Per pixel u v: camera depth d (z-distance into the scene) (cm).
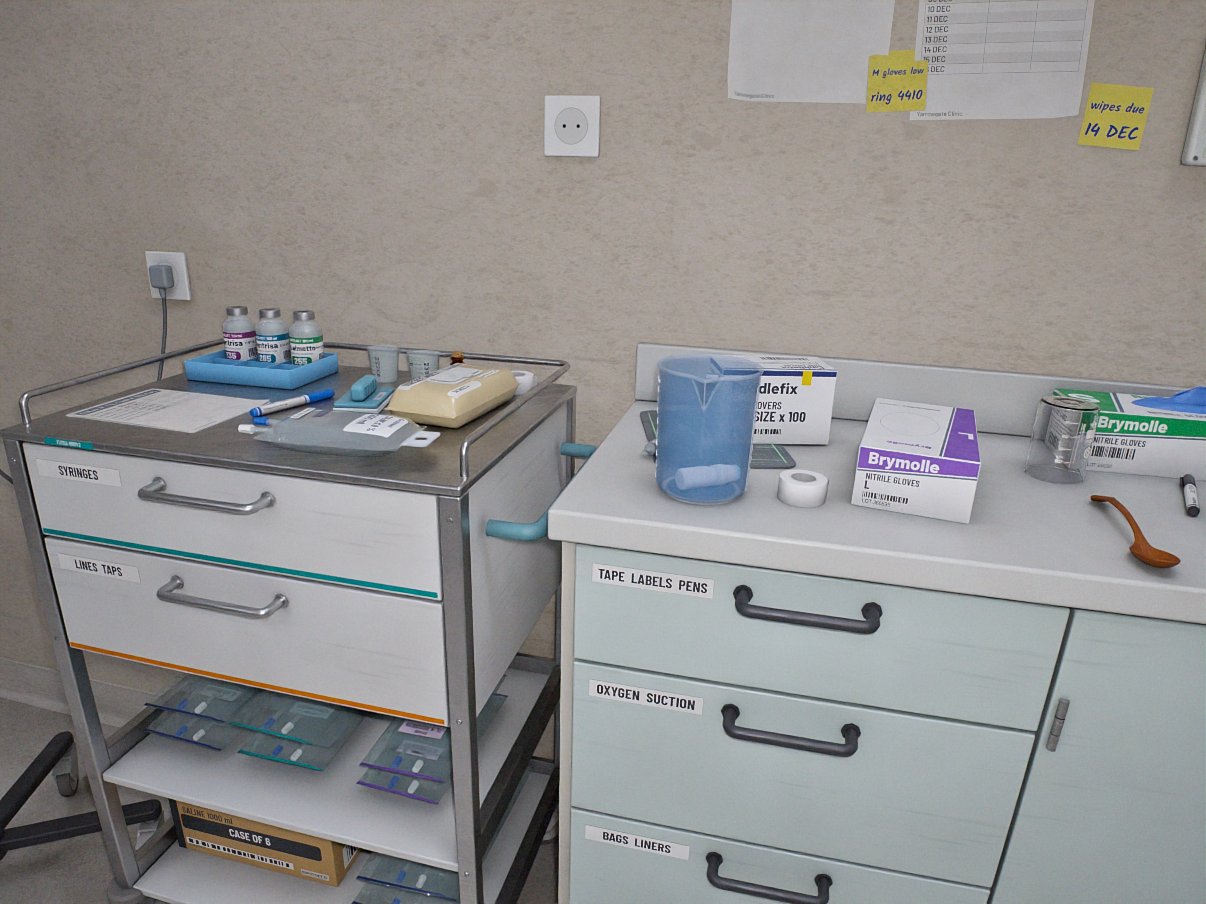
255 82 122.8
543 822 133.9
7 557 172.9
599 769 92.3
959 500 80.0
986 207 103.9
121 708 179.3
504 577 101.1
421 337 130.2
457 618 86.7
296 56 119.9
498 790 109.1
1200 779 74.8
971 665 76.8
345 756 118.7
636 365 120.9
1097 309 104.5
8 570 174.3
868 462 82.6
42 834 133.1
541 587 118.6
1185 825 76.8
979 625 75.3
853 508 83.8
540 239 120.1
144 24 124.1
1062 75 96.7
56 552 99.6
